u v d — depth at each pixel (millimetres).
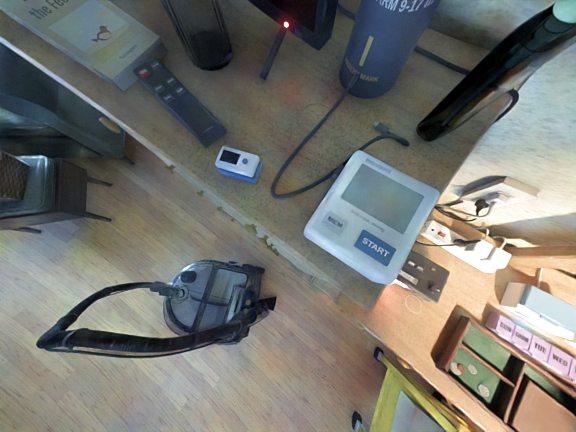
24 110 1133
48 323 1374
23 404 1282
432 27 411
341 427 1225
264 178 307
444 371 565
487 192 575
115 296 1404
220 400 1253
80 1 361
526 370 591
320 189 303
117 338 517
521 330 598
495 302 636
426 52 362
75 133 1282
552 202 546
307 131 330
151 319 1365
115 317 1372
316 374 1281
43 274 1448
